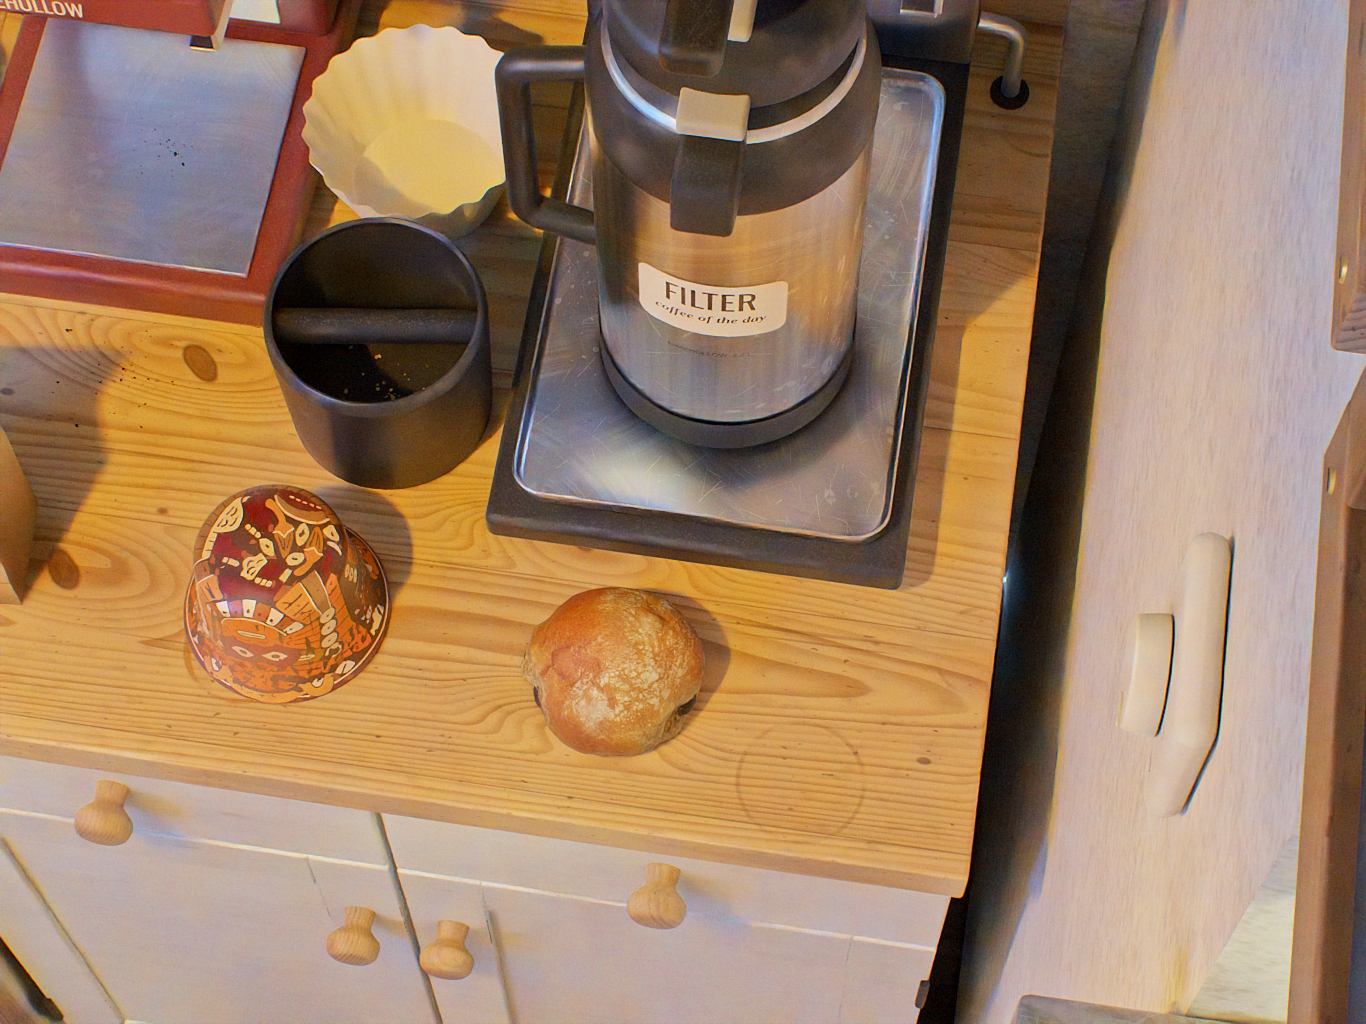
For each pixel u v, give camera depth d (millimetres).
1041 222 1763
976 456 1691
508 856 1730
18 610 1650
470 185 1776
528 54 1441
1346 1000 615
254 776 1607
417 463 1652
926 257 1710
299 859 1804
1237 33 1227
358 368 1710
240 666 1614
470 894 1814
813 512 1632
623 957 1914
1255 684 901
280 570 1564
